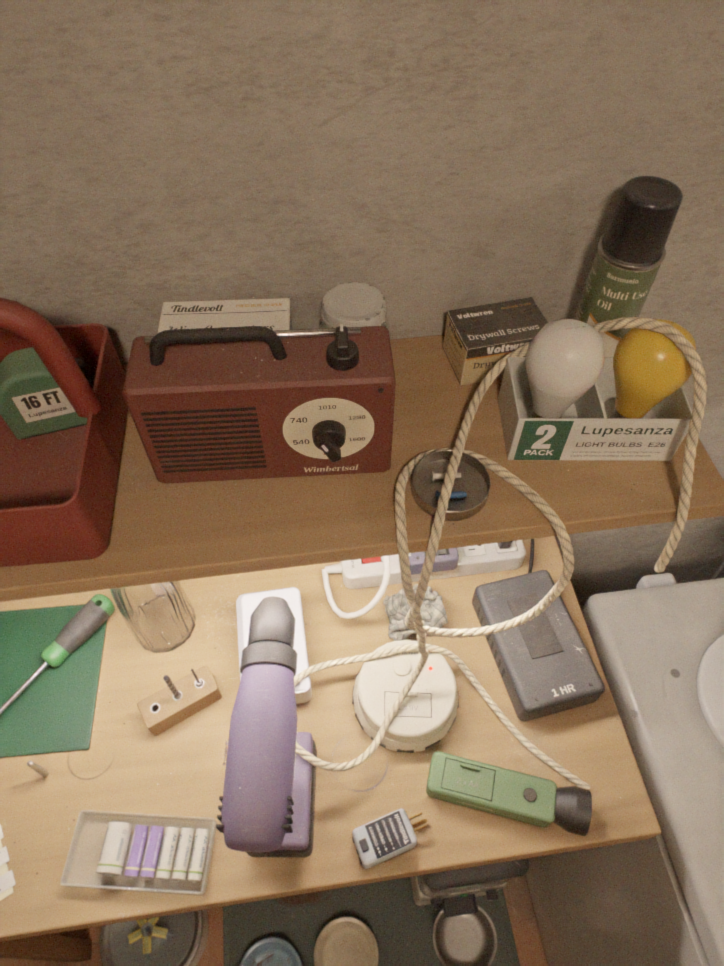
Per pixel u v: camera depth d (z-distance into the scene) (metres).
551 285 0.637
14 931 0.682
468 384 0.626
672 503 0.546
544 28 0.458
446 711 0.769
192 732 0.800
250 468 0.545
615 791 0.761
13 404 0.546
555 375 0.506
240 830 0.526
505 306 0.623
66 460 0.568
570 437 0.547
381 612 0.892
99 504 0.503
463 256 0.598
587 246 0.607
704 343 0.730
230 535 0.527
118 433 0.566
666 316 0.690
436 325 0.658
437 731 0.773
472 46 0.461
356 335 0.502
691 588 0.947
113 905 0.696
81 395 0.490
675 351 0.496
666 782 0.796
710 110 0.521
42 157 0.481
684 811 0.776
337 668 0.846
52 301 0.577
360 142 0.504
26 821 0.743
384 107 0.486
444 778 0.739
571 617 0.888
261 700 0.582
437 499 0.541
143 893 0.702
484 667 0.847
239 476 0.553
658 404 0.593
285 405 0.489
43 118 0.461
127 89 0.454
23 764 0.778
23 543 0.483
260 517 0.537
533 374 0.521
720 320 0.705
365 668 0.799
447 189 0.544
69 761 0.780
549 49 0.470
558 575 0.925
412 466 0.554
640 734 0.834
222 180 0.513
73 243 0.537
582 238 0.600
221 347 0.495
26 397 0.544
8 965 1.382
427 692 0.782
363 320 0.551
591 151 0.535
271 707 0.579
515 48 0.466
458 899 1.397
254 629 0.633
